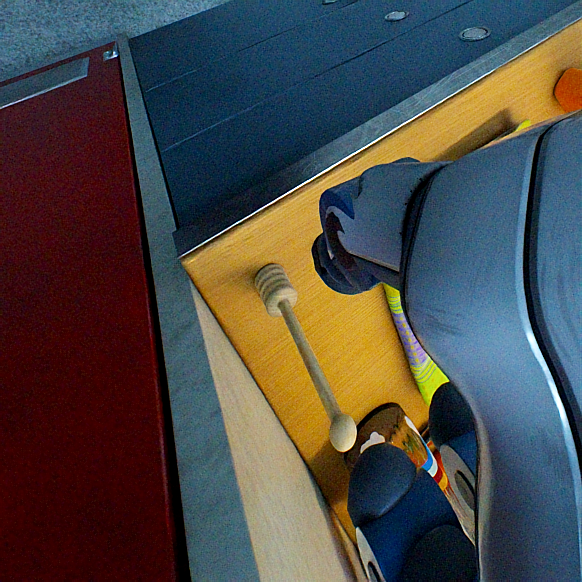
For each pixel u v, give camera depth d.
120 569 0.139
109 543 0.145
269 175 0.315
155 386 0.189
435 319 0.051
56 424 0.186
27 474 0.172
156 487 0.155
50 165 0.421
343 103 0.386
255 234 0.256
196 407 0.179
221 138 0.386
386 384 0.372
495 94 0.342
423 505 0.105
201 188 0.322
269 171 0.319
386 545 0.099
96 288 0.252
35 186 0.389
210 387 0.184
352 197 0.098
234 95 0.468
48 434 0.183
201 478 0.156
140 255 0.268
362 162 0.286
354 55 0.483
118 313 0.231
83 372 0.205
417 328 0.054
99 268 0.267
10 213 0.357
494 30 0.445
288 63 0.514
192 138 0.401
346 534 0.402
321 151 0.297
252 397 0.255
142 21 0.977
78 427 0.182
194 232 0.254
